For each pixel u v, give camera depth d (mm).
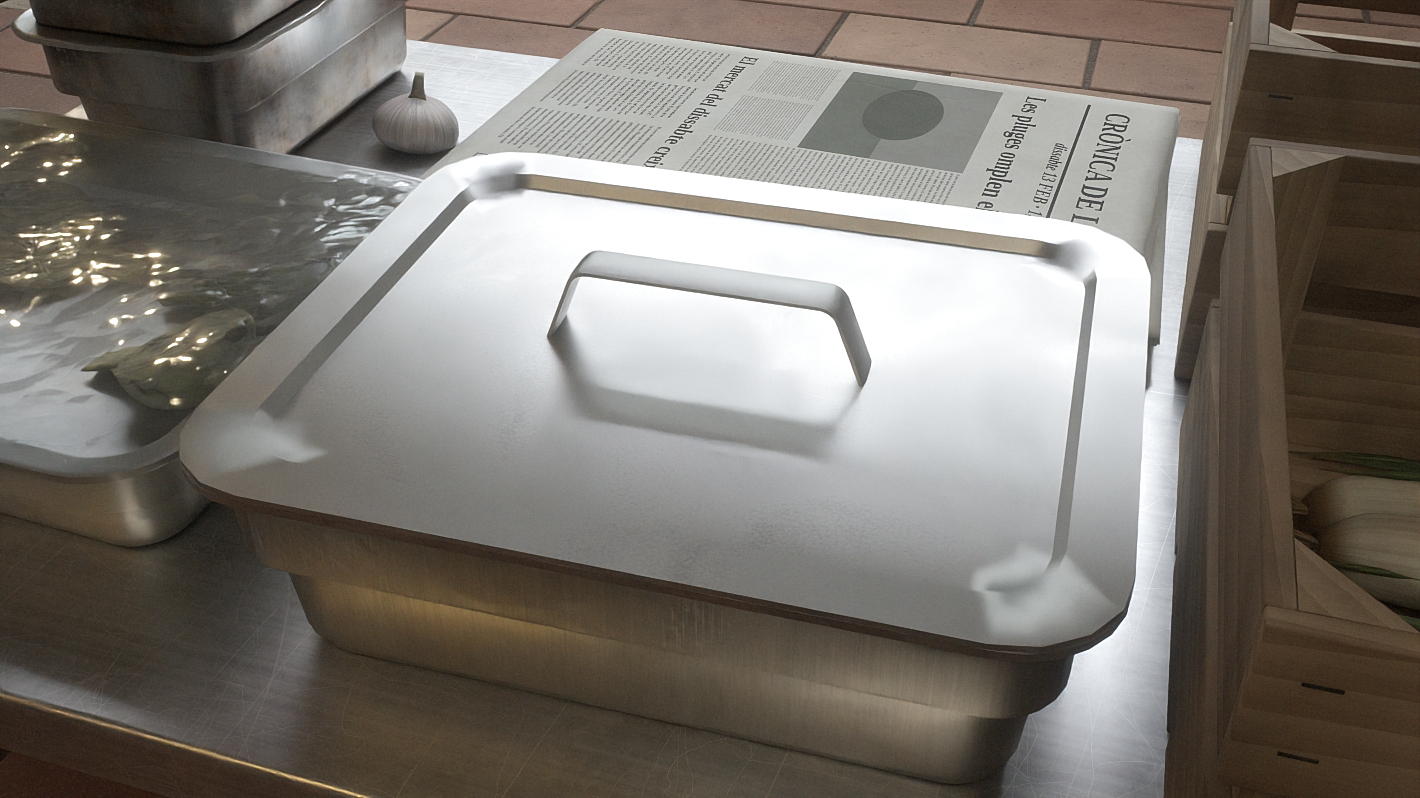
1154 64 1531
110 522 551
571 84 906
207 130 824
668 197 630
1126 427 483
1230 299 534
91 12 791
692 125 854
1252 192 526
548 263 587
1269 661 344
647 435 489
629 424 494
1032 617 407
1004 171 801
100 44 787
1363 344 593
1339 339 595
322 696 517
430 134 877
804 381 516
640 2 1693
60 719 512
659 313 555
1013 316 552
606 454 480
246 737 501
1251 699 353
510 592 463
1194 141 908
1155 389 678
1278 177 537
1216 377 559
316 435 489
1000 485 466
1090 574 423
